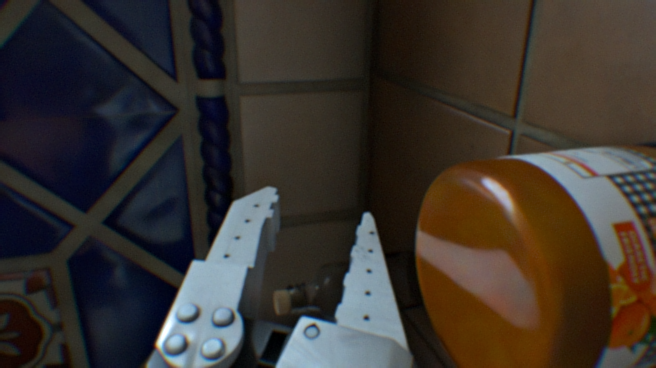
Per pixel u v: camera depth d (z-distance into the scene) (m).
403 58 0.328
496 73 0.237
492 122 0.246
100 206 0.357
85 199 0.350
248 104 0.362
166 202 0.370
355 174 0.412
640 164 0.129
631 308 0.110
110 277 0.377
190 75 0.345
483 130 0.251
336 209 0.420
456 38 0.266
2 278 0.351
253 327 0.140
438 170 0.299
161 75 0.338
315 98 0.376
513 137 0.233
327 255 0.432
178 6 0.326
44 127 0.325
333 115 0.386
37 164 0.332
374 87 0.383
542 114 0.210
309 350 0.130
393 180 0.363
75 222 0.355
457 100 0.275
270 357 0.139
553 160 0.129
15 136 0.322
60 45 0.311
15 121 0.320
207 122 0.353
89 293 0.376
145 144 0.349
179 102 0.348
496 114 0.243
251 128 0.369
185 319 0.131
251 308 0.159
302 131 0.383
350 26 0.365
